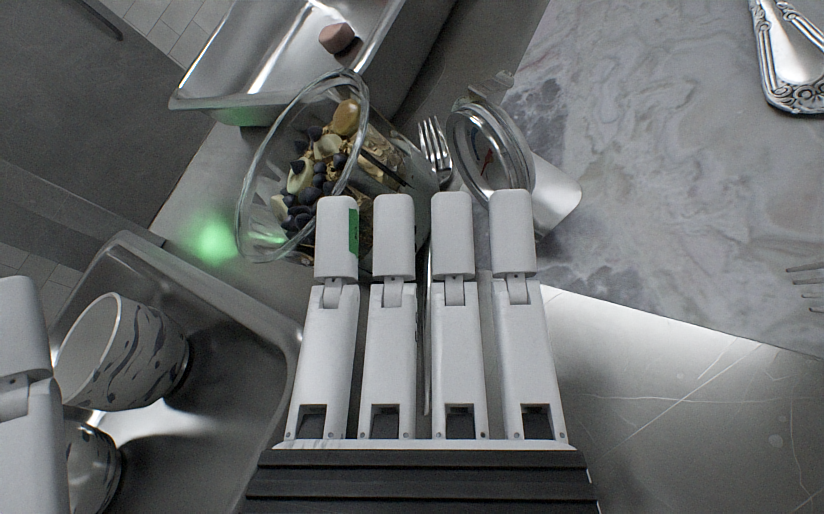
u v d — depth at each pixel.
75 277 1.888
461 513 0.087
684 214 0.192
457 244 0.143
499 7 0.333
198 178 0.507
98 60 1.274
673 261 0.186
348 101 0.242
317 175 0.239
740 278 0.170
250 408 0.288
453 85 0.322
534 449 0.100
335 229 0.147
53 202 0.403
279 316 0.210
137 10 1.858
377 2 0.451
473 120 0.196
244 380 0.304
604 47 0.258
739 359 0.159
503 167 0.193
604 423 0.174
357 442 0.105
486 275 0.234
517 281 0.141
